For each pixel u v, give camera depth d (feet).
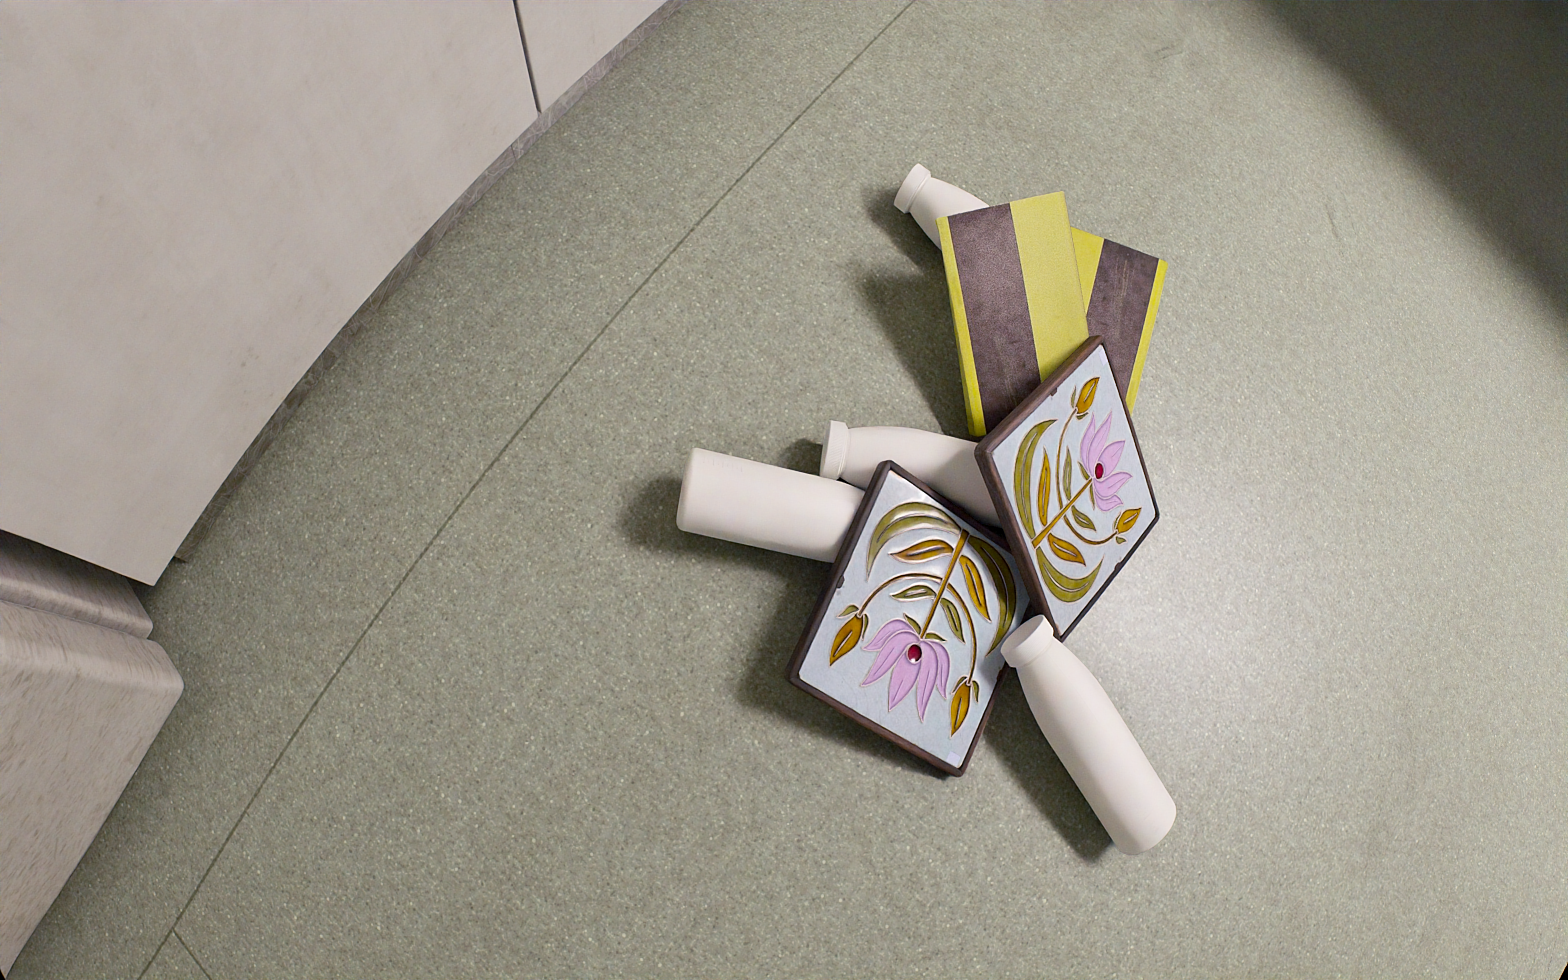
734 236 2.240
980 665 1.896
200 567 1.847
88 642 1.289
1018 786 1.905
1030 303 1.991
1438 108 2.872
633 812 1.814
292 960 1.608
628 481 2.026
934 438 1.954
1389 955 1.823
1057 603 1.889
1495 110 2.959
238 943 1.595
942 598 1.877
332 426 1.990
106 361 1.085
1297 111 2.676
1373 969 1.809
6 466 0.962
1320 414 2.288
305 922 1.642
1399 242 2.565
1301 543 2.157
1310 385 2.313
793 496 1.849
